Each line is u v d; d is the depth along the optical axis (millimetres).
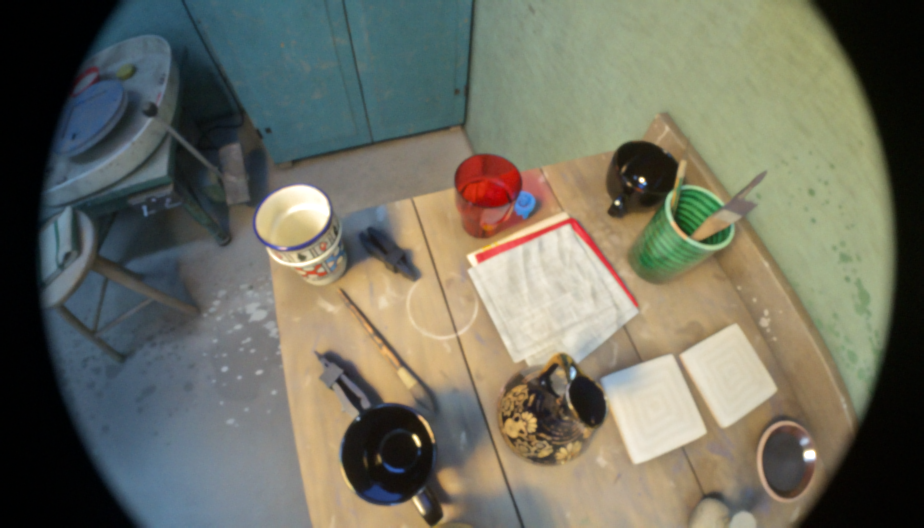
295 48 1071
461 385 422
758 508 367
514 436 366
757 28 376
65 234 762
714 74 455
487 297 467
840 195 342
